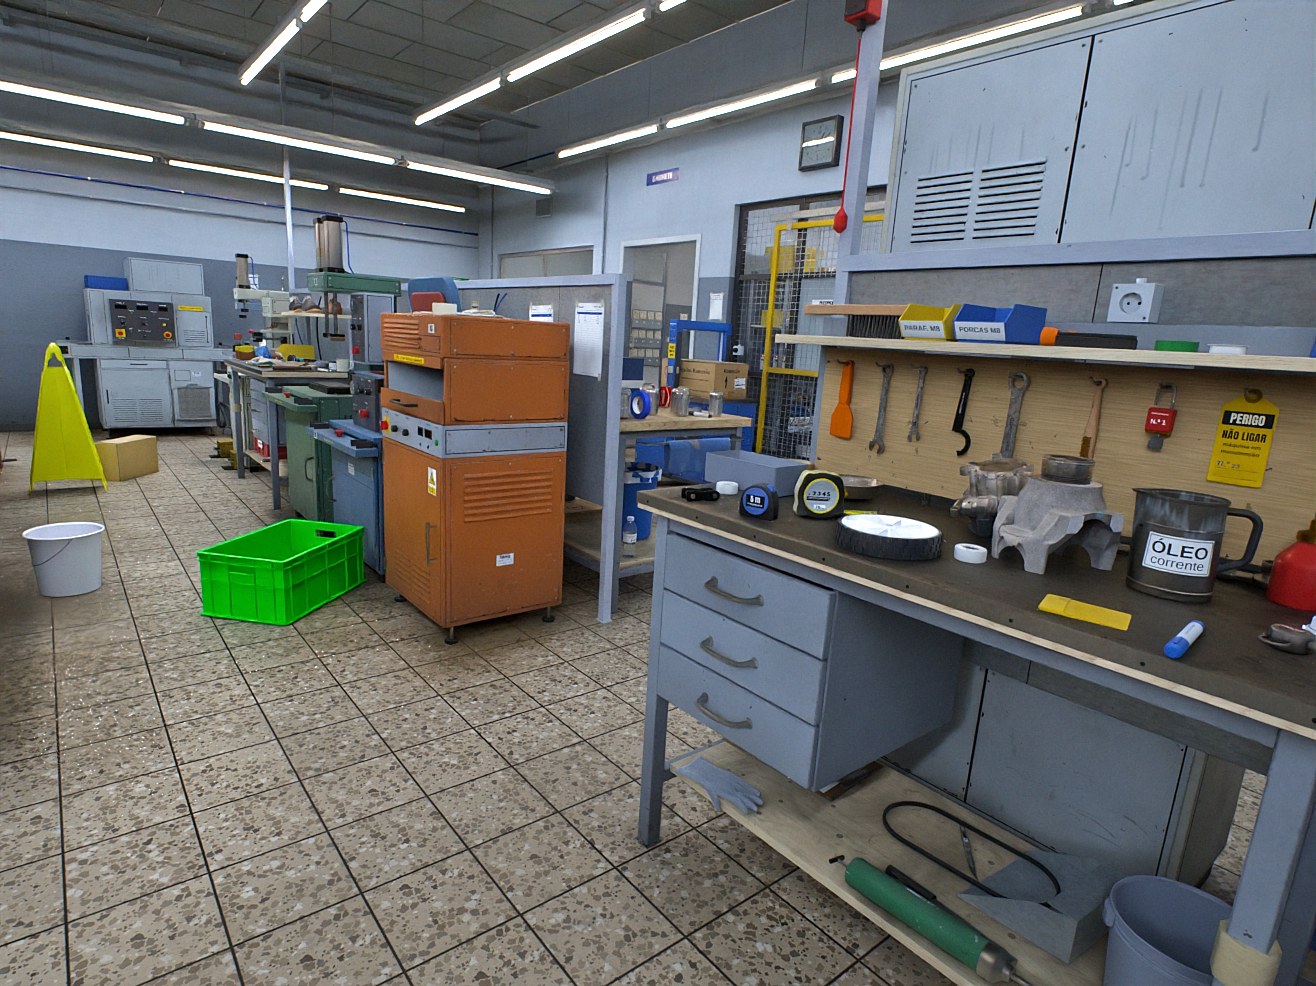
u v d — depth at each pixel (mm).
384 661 2704
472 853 1745
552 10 5749
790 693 1382
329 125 8114
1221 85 1350
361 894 1601
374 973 1409
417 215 8898
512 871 1695
